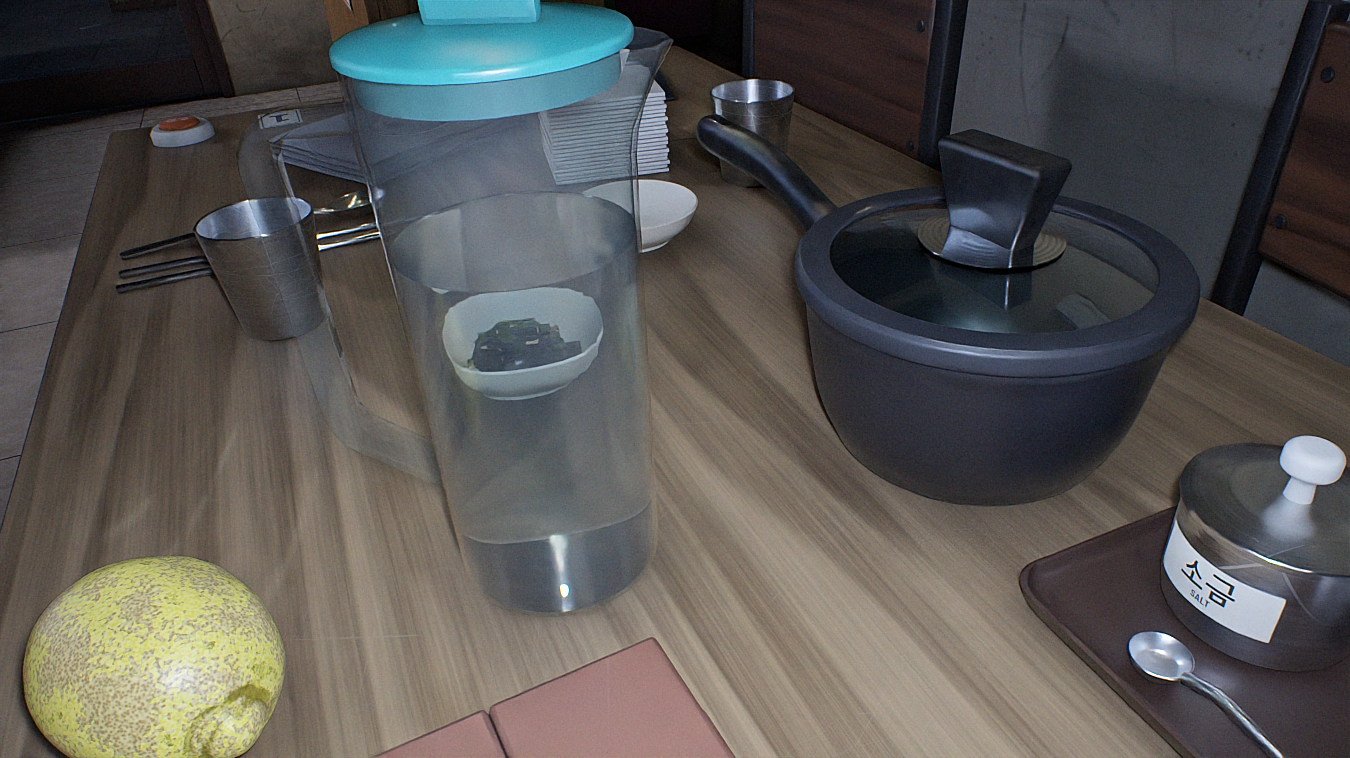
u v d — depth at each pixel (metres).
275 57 3.910
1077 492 0.442
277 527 0.448
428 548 0.430
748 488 0.456
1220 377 0.518
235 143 0.973
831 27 0.989
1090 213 0.467
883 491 0.449
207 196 0.842
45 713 0.300
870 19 0.928
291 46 3.914
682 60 1.181
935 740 0.332
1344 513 0.331
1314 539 0.321
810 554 0.415
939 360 0.371
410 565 0.421
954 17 0.831
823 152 0.863
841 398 0.433
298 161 0.899
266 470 0.487
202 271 0.693
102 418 0.537
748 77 1.165
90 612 0.308
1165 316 0.377
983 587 0.393
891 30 0.904
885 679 0.355
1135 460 0.460
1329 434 0.470
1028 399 0.376
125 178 0.895
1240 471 0.353
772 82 0.801
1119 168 1.112
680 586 0.402
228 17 3.772
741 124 0.761
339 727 0.349
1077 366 0.361
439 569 0.418
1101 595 0.381
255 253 0.564
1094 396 0.380
